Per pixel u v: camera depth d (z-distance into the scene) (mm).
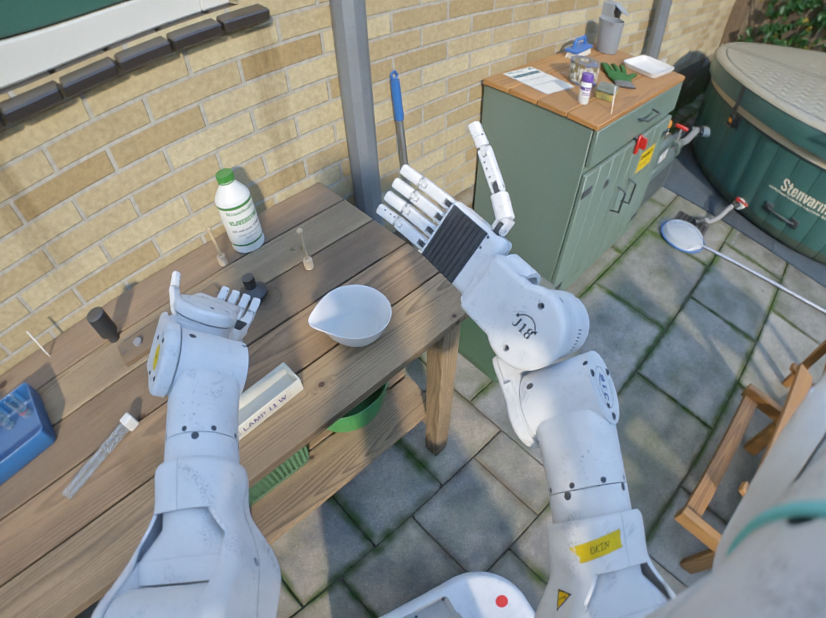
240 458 691
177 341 425
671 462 1429
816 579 71
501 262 423
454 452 1508
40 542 577
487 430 1556
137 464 679
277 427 727
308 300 908
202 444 386
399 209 550
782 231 2085
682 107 3329
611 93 1269
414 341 835
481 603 882
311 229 1054
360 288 846
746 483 889
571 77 1373
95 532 597
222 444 399
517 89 1336
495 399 1636
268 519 1124
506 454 1495
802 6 2586
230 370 457
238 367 464
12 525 591
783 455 145
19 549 567
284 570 1258
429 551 1295
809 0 2544
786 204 1979
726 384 1616
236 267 979
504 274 419
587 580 316
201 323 504
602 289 1971
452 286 922
